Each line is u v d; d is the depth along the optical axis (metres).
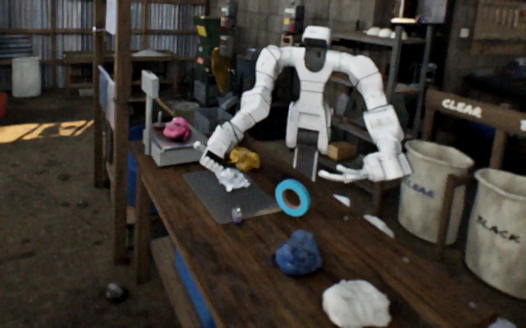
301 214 1.326
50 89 5.834
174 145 1.680
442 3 8.137
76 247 2.267
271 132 4.111
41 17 5.675
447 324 0.918
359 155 3.357
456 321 0.928
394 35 2.697
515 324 1.860
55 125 4.292
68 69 5.237
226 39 4.739
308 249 1.072
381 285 1.036
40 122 4.366
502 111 2.320
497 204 2.058
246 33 5.464
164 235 2.345
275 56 1.890
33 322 1.743
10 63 5.556
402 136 1.554
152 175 1.603
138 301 1.890
